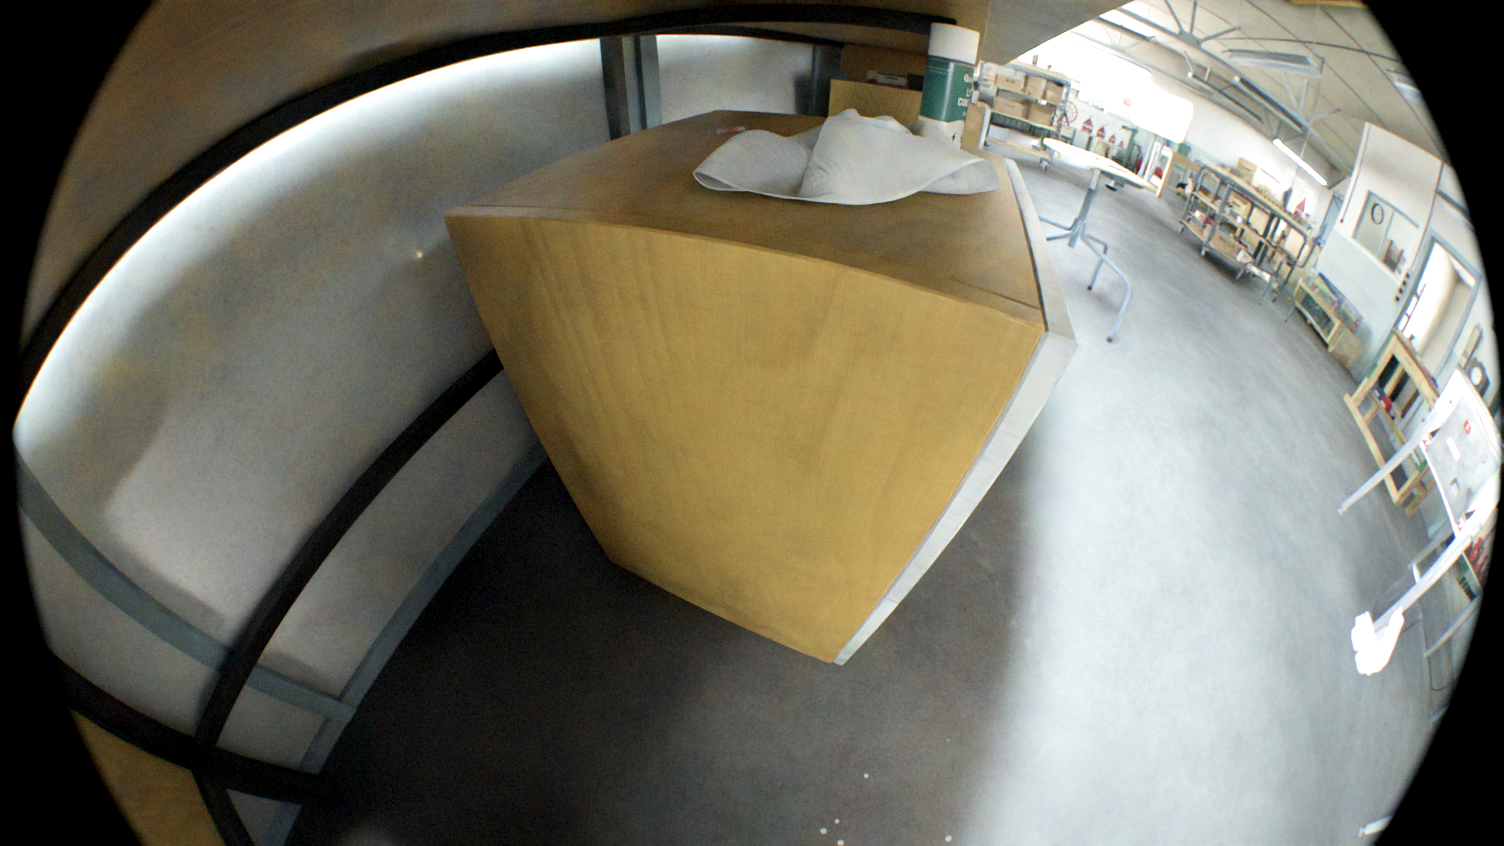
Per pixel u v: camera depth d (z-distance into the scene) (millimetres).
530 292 299
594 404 372
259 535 333
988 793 470
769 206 239
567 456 489
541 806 455
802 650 643
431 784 437
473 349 657
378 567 556
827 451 281
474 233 278
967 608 693
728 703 596
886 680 617
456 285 578
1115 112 5187
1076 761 476
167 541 180
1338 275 1690
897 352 206
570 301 286
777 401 268
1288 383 1261
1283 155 3135
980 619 677
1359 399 1090
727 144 257
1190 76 2828
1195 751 411
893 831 448
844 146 234
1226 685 480
